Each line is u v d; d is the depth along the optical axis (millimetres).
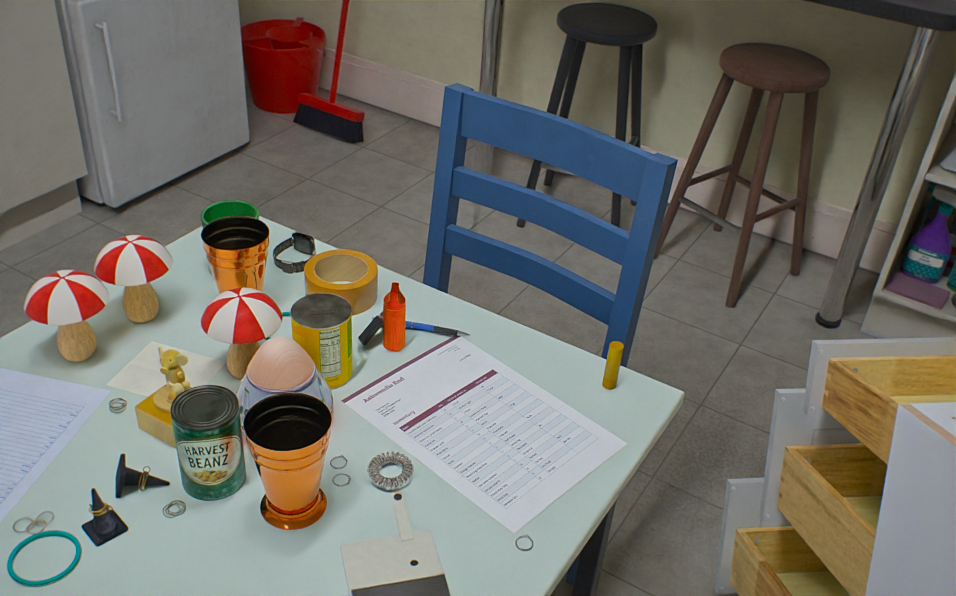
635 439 1190
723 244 3050
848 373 1445
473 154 3451
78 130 2758
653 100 3119
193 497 1064
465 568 1011
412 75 3582
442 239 1673
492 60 2894
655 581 1943
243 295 1178
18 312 2525
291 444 1058
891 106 2346
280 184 3178
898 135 2367
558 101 2834
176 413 1019
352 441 1155
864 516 1632
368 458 1133
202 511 1050
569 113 3311
